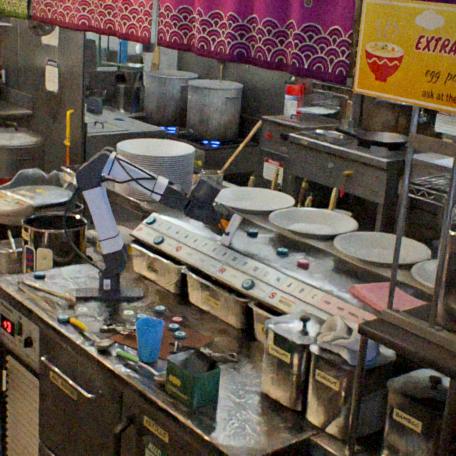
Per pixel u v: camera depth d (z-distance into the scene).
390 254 2.563
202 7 2.170
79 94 5.241
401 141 5.833
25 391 2.654
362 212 6.409
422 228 6.111
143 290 2.639
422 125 6.036
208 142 7.167
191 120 7.245
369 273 2.418
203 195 2.459
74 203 3.557
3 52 5.984
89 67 5.258
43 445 2.539
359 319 2.139
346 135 6.072
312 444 1.875
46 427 2.502
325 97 6.564
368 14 1.702
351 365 1.830
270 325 2.007
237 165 7.286
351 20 1.795
